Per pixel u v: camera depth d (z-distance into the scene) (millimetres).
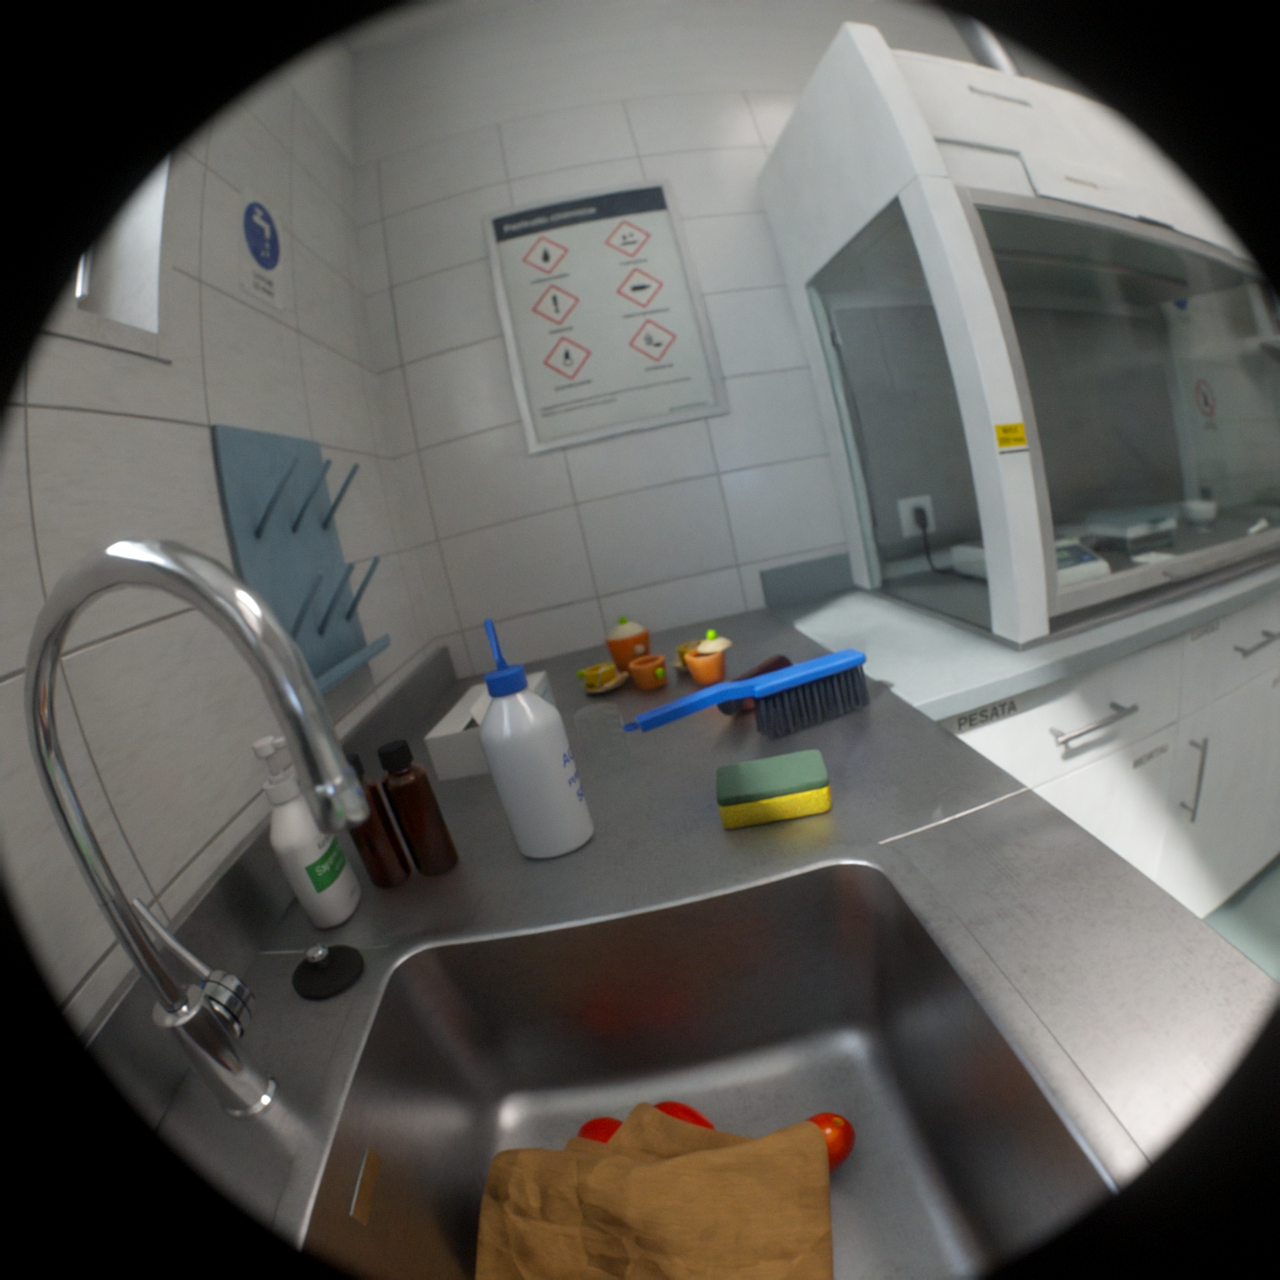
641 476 1274
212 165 448
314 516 779
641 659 990
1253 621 774
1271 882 984
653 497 1287
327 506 828
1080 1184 148
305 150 733
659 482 1281
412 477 1224
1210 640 765
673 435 1261
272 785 452
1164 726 787
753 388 1253
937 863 403
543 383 1205
